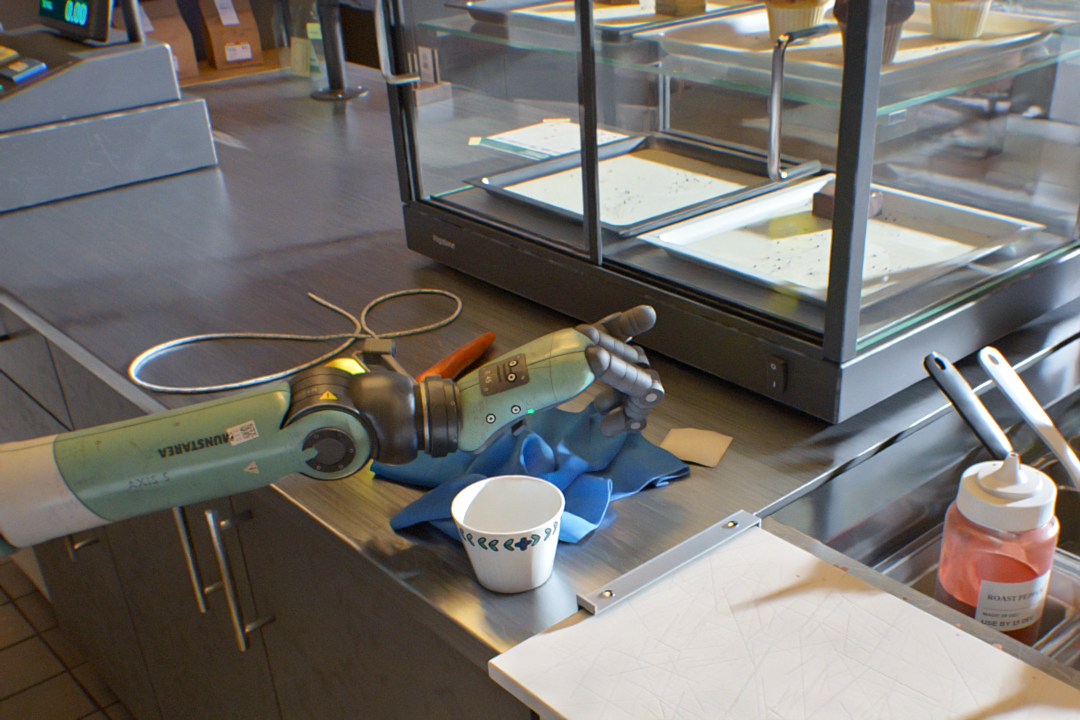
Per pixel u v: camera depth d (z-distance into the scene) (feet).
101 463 2.834
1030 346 4.053
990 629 2.715
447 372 3.837
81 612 6.522
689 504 3.222
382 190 5.858
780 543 2.960
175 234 5.350
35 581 7.610
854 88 3.011
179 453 2.850
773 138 3.108
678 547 2.927
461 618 2.805
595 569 2.966
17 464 2.824
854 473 3.342
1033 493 2.898
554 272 4.253
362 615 3.418
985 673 2.510
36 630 7.796
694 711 2.432
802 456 3.434
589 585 2.907
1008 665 2.531
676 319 3.855
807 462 3.403
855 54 2.971
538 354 3.038
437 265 4.906
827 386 3.469
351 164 6.287
